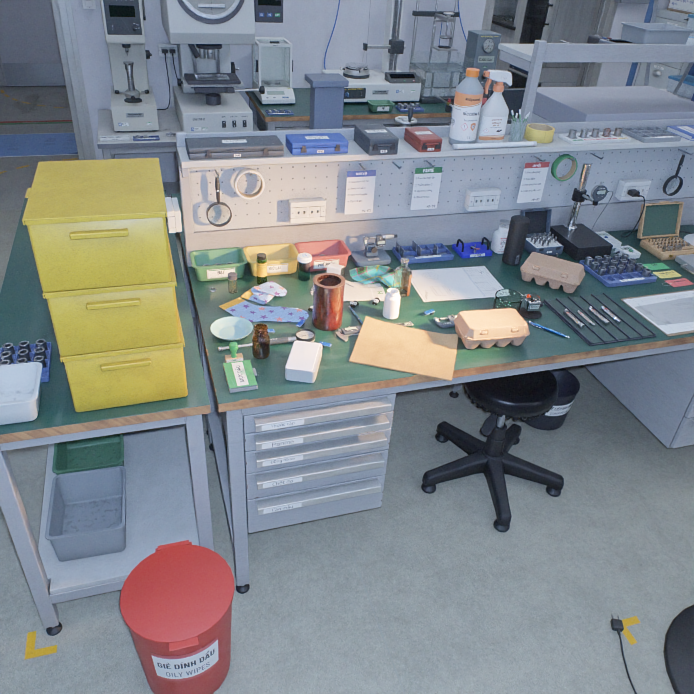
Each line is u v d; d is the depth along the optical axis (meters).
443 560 2.193
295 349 1.710
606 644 1.971
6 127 5.844
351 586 2.088
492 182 2.314
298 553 2.183
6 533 2.183
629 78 3.028
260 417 1.654
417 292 2.086
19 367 1.536
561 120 2.509
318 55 4.349
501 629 1.992
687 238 2.537
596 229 2.567
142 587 1.642
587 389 3.048
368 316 1.946
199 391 1.604
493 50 4.341
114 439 2.283
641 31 2.322
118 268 1.338
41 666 1.817
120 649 1.871
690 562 2.245
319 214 2.139
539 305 1.984
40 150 5.372
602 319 1.980
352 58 4.426
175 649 1.521
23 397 1.541
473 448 2.508
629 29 2.376
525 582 2.139
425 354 1.785
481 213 2.364
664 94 2.728
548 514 2.390
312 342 1.744
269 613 1.992
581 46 2.184
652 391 2.379
